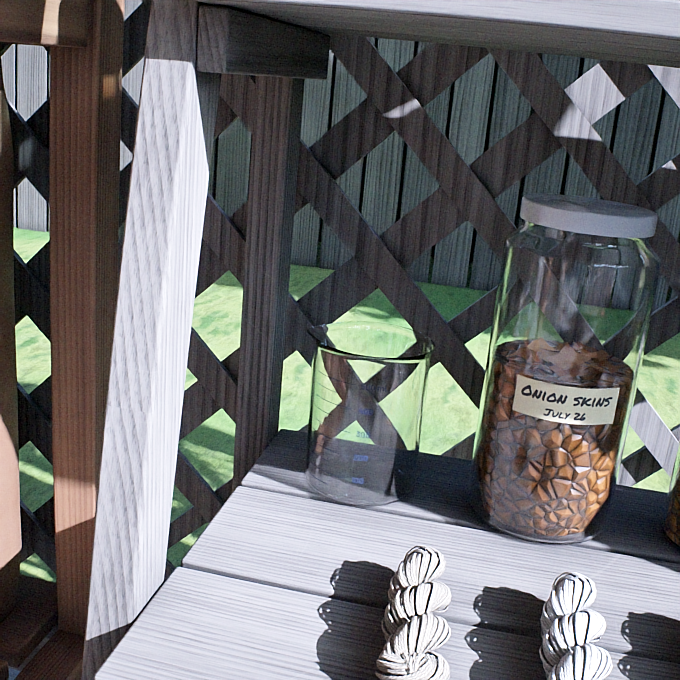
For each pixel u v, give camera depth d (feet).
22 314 2.810
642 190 2.293
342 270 2.536
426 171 10.716
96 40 2.185
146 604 1.667
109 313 2.498
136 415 1.566
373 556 1.900
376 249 2.470
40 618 2.694
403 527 2.037
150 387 1.557
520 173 2.350
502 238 2.385
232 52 1.513
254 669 1.499
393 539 1.979
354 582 1.794
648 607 1.790
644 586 1.869
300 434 2.507
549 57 10.029
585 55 1.976
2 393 2.421
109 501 1.590
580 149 2.274
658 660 1.618
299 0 1.373
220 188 11.346
